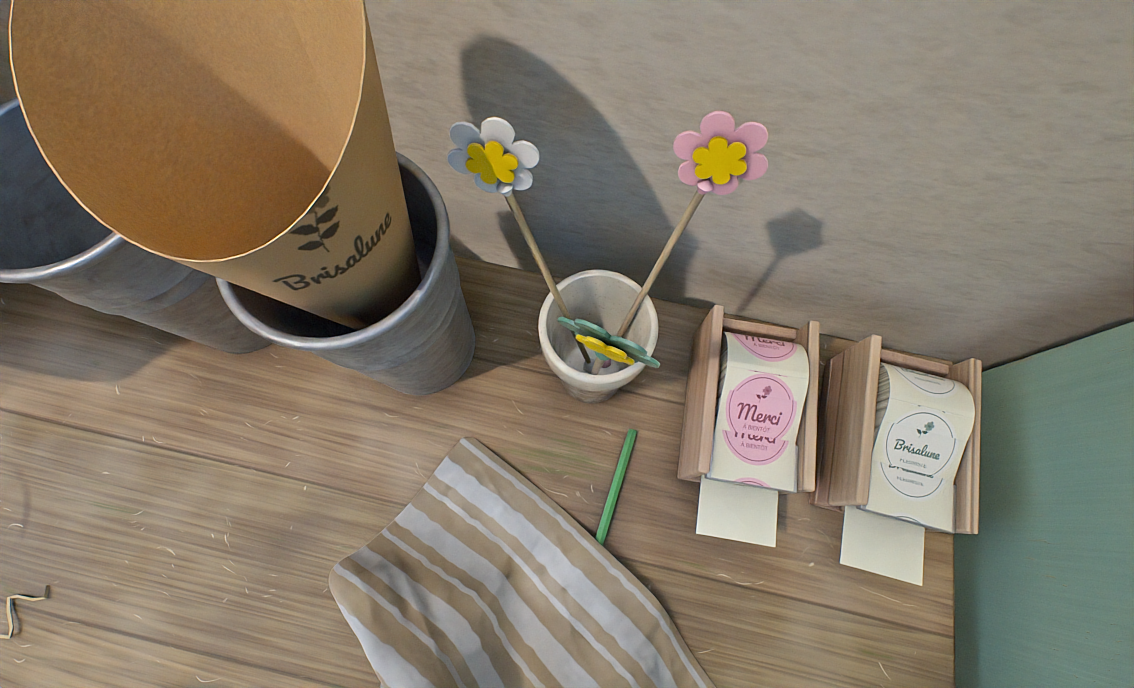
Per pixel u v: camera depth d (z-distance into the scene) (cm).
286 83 22.3
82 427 39.3
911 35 22.3
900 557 34.0
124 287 28.3
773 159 30.8
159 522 37.4
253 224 25.4
